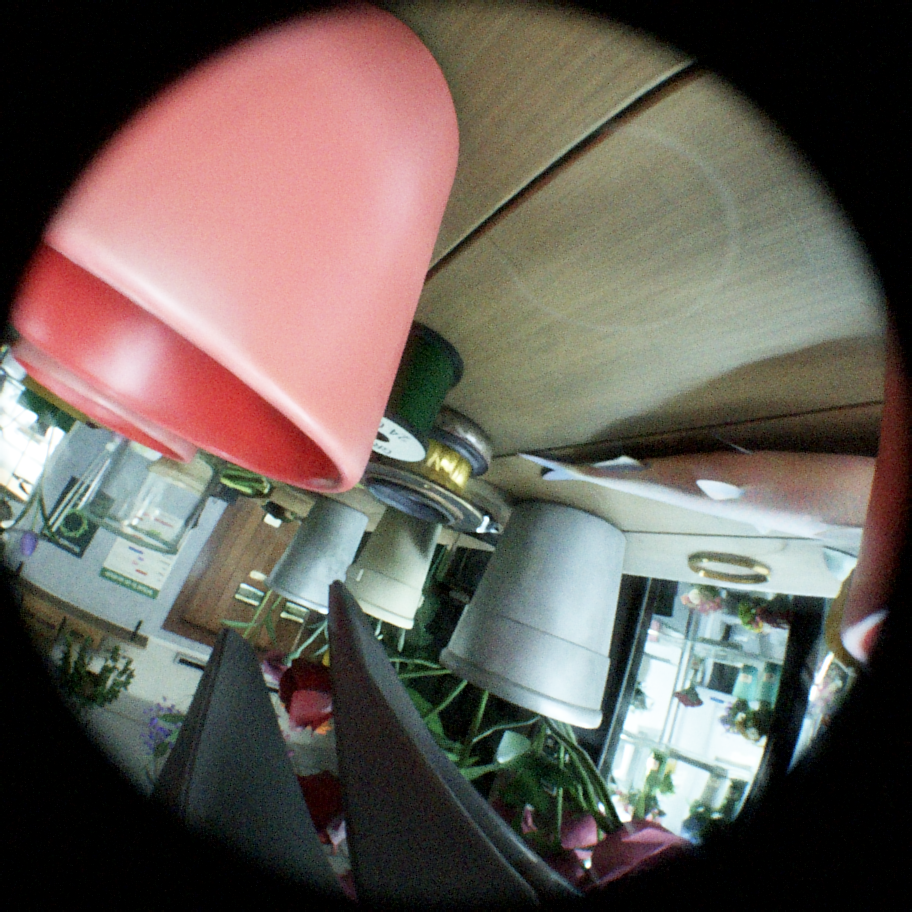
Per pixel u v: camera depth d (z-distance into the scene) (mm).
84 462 2953
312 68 56
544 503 332
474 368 203
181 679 3171
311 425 56
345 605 89
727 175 85
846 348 109
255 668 98
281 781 85
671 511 262
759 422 156
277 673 511
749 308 114
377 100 66
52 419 695
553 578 295
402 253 75
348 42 63
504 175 109
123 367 112
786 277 100
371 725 63
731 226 96
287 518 1379
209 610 3436
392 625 3412
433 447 250
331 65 59
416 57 77
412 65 76
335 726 65
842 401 127
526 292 146
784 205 84
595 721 269
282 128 50
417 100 76
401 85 72
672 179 92
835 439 144
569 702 259
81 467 2937
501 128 98
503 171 108
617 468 216
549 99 87
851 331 103
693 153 85
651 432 193
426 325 187
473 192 118
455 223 131
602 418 199
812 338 112
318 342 55
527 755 313
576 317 148
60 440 2856
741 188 86
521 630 279
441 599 4702
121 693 2866
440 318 178
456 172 114
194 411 122
